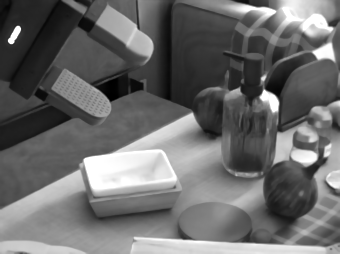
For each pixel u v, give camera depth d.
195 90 2.349
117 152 1.162
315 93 1.261
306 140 1.035
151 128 1.896
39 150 1.790
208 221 0.981
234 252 0.794
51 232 0.975
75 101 0.626
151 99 2.043
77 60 1.944
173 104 2.025
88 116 0.627
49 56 0.596
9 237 0.963
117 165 1.056
